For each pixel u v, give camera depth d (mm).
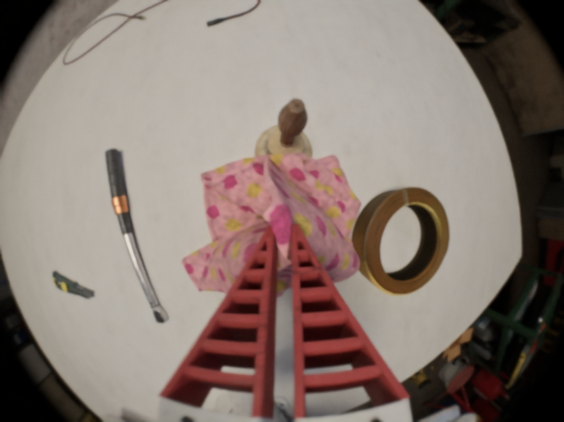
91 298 285
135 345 295
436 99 325
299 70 303
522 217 1223
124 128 283
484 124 340
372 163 317
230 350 56
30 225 257
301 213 141
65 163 270
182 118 292
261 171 266
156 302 288
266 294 75
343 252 201
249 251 152
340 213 277
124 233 269
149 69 282
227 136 299
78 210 278
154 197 293
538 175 1269
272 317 77
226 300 73
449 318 347
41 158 258
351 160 314
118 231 289
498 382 727
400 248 326
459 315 351
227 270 199
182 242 299
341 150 313
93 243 284
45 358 821
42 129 252
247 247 160
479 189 341
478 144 338
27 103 226
